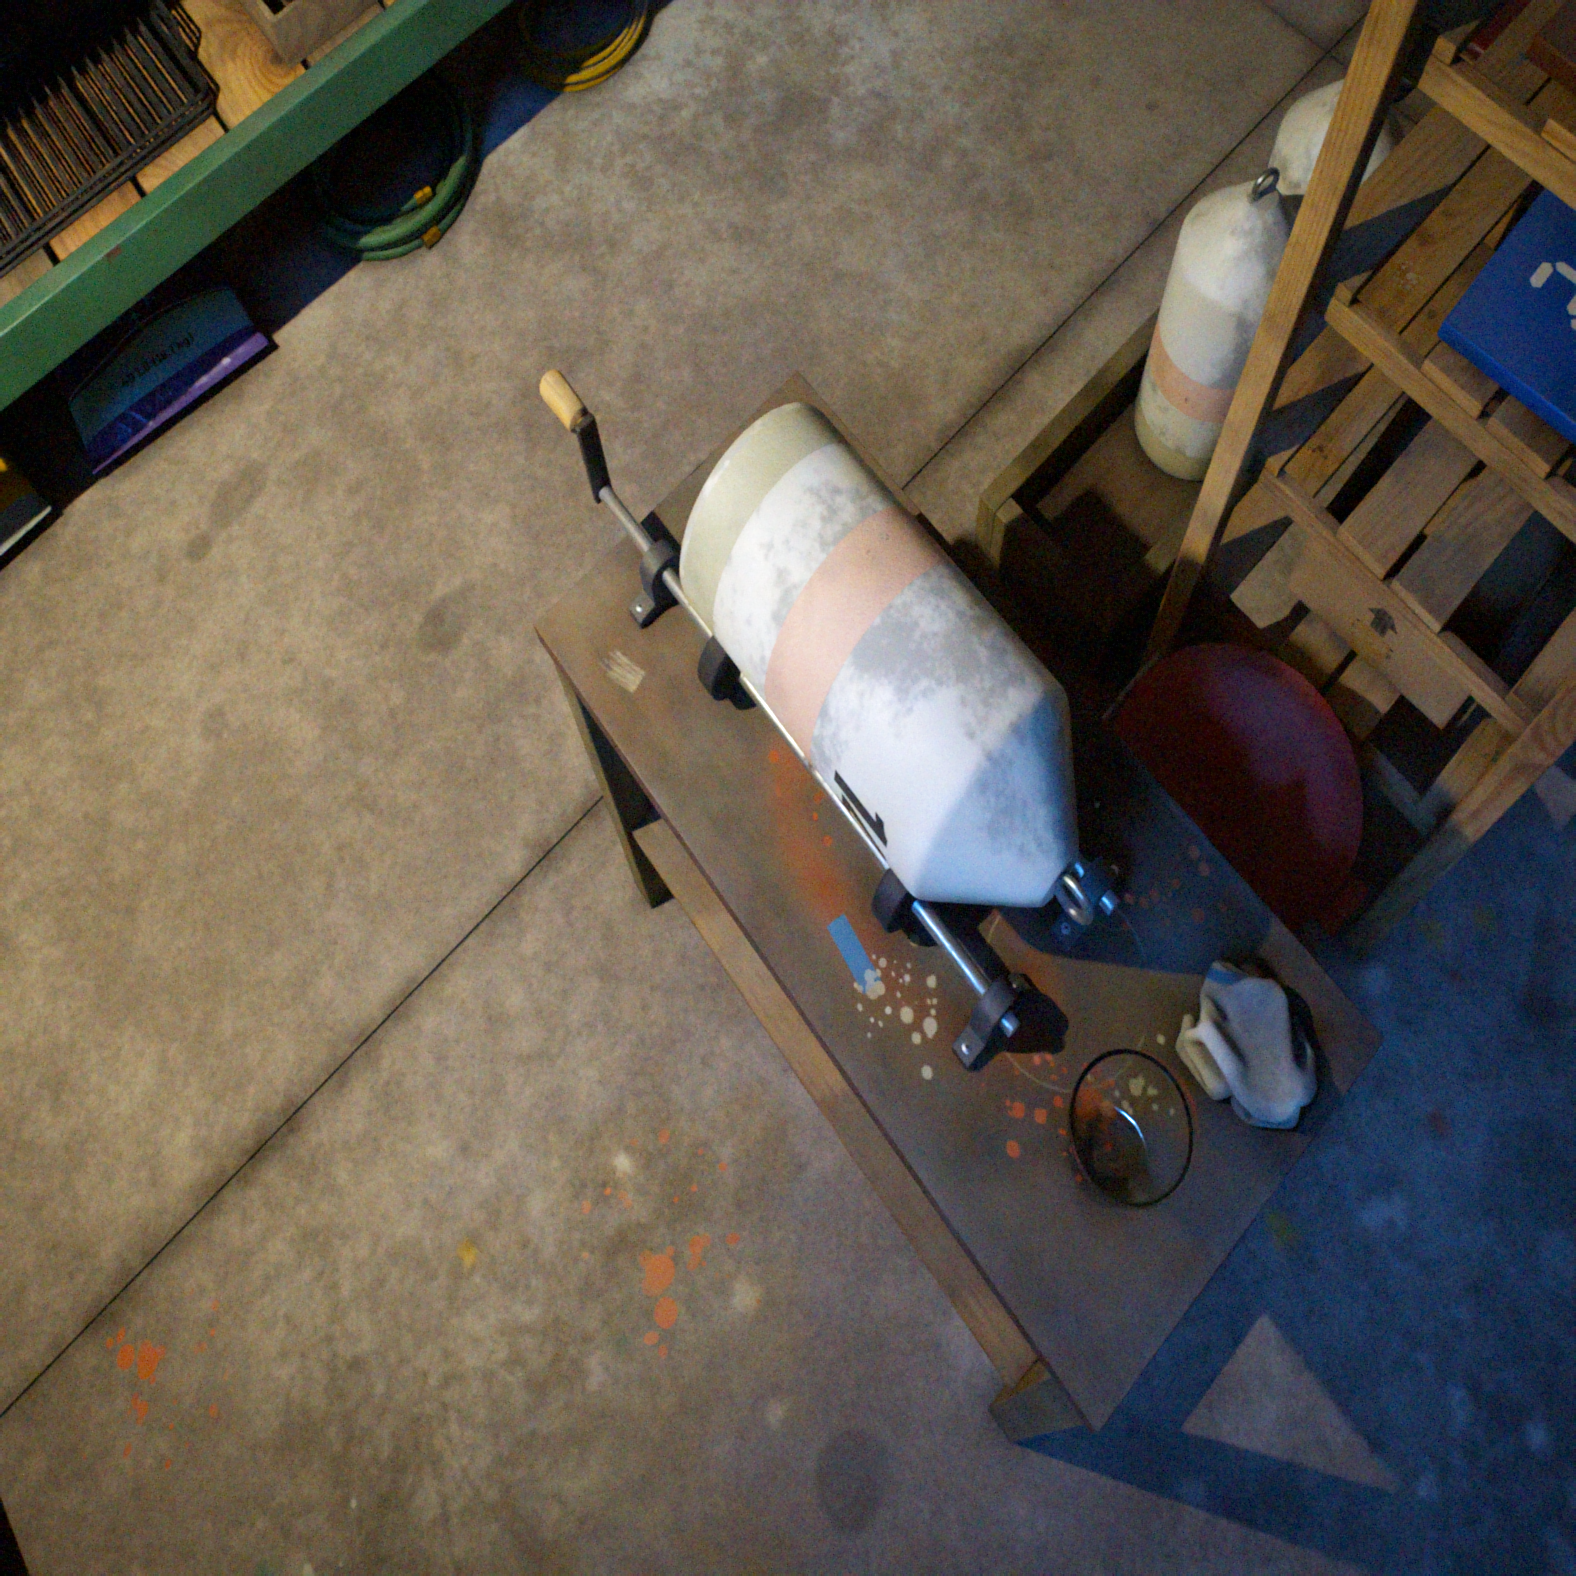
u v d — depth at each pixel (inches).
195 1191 71.87
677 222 95.61
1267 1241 67.25
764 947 47.65
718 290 92.98
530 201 97.36
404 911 77.12
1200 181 93.73
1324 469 70.23
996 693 39.30
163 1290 70.03
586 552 85.56
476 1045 73.84
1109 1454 64.14
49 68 79.73
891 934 47.51
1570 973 71.25
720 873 48.82
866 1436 65.15
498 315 93.50
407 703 82.29
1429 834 63.66
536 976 75.10
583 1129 71.70
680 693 51.74
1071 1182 43.91
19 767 82.46
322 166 97.78
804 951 47.49
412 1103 72.86
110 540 88.49
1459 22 42.06
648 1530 64.25
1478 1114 68.86
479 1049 73.74
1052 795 39.80
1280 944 46.42
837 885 48.34
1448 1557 61.60
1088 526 81.65
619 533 85.93
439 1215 70.51
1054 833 39.87
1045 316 90.17
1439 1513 62.29
